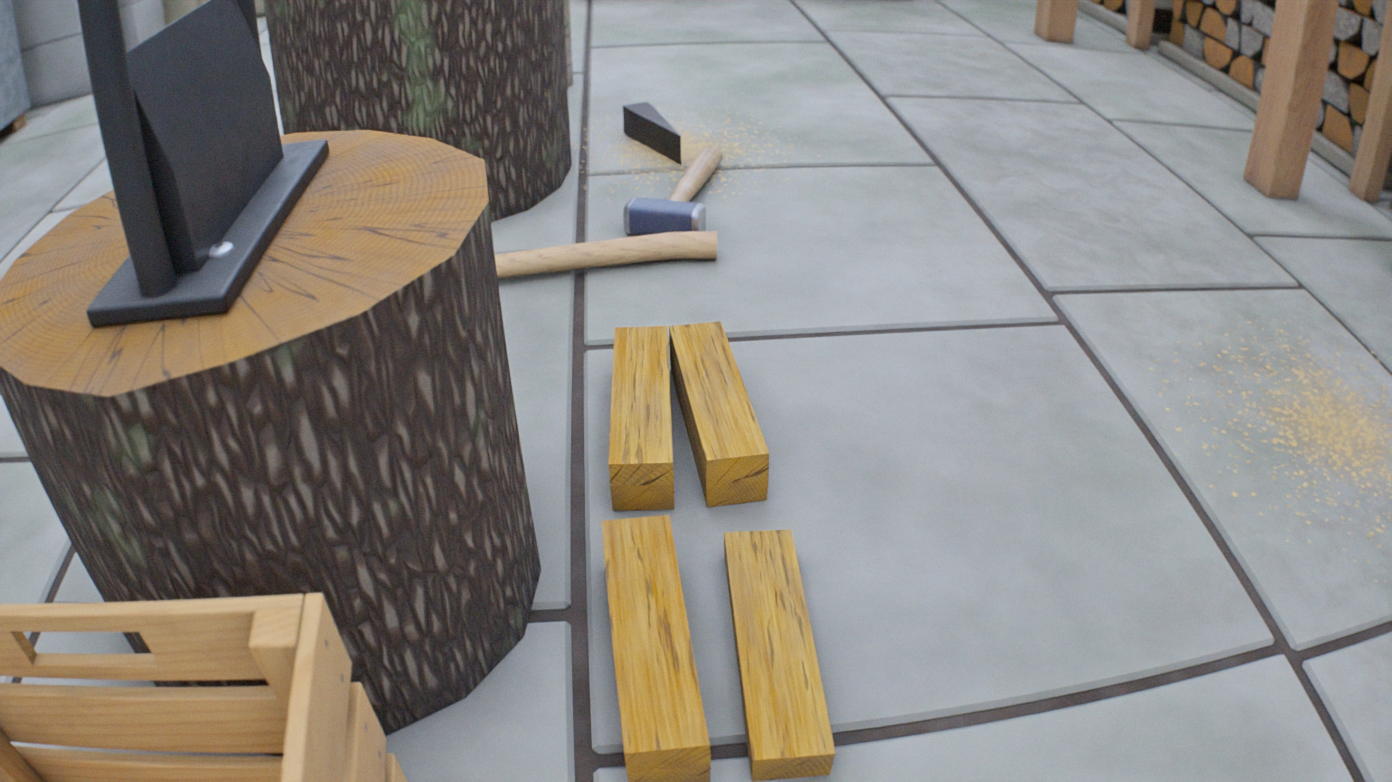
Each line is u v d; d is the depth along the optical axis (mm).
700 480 774
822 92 1652
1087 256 1128
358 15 983
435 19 1007
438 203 518
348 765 391
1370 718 533
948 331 973
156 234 398
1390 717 530
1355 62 1428
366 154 591
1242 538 706
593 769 554
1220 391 885
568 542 720
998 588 674
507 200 1188
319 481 444
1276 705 558
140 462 384
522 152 1168
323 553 465
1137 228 1208
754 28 2062
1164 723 559
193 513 412
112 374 376
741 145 1415
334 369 422
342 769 369
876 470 789
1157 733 552
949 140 1458
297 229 496
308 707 341
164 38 404
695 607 664
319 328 407
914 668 615
